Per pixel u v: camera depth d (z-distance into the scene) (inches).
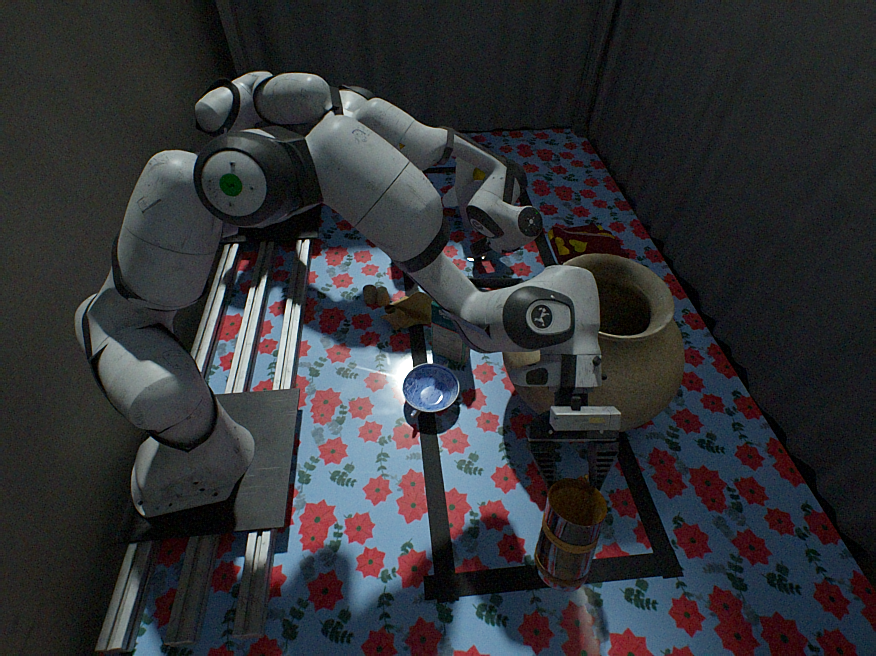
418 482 36.49
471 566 32.51
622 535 33.86
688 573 32.20
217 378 43.04
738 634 29.85
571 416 24.38
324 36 62.76
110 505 34.34
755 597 31.23
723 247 45.87
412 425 39.80
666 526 34.27
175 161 21.44
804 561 32.69
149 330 25.17
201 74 58.22
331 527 34.25
